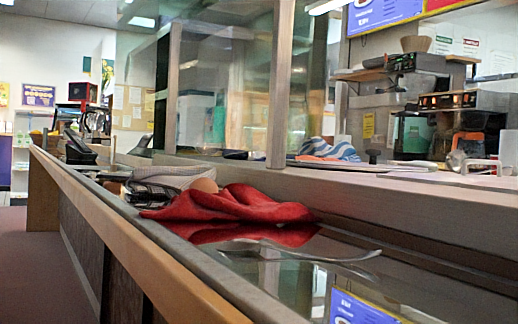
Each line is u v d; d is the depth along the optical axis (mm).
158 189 899
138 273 512
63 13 8401
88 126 3130
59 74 9008
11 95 8701
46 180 5107
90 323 2652
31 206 5060
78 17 8615
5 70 8644
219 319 313
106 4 7670
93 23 8995
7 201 7190
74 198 1087
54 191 5144
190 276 400
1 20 8584
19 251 4186
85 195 936
